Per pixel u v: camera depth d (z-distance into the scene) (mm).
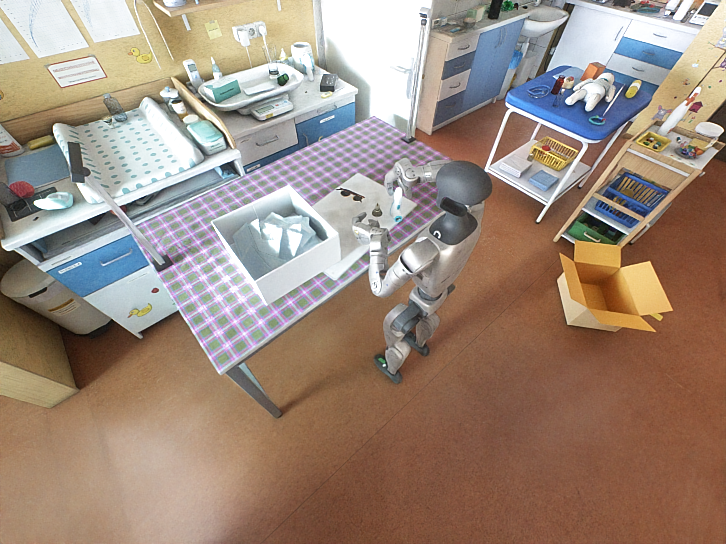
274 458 1526
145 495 1434
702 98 2714
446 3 2668
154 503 1417
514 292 2113
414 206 1418
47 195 1306
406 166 1076
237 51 1891
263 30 1855
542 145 2738
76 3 1374
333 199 1441
